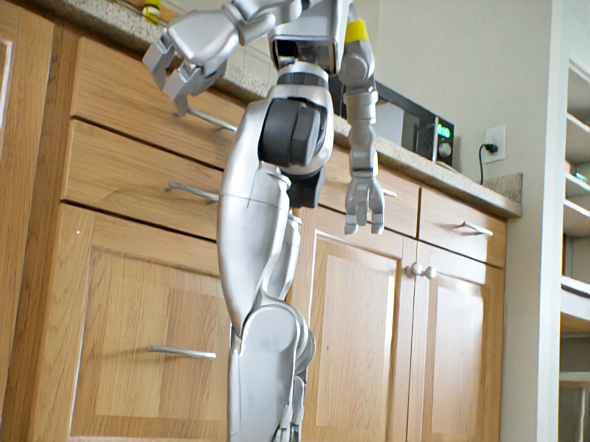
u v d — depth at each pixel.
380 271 1.799
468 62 2.487
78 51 1.276
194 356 1.342
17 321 1.181
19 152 1.179
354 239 1.735
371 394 1.749
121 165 1.305
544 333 2.160
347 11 1.306
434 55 2.598
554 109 2.276
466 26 2.519
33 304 1.201
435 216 1.972
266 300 1.061
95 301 1.261
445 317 1.981
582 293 2.618
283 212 1.075
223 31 1.009
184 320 1.382
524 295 2.194
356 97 1.495
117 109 1.307
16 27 1.189
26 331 1.190
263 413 1.015
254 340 1.033
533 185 2.234
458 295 2.031
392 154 1.807
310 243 1.630
